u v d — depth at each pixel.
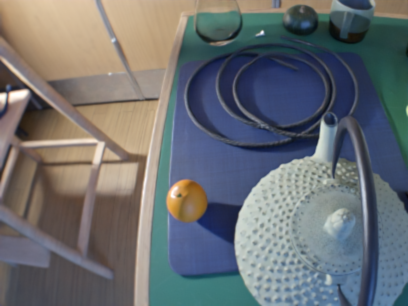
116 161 1.081
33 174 0.978
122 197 1.002
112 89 1.144
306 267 0.249
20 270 0.749
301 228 0.259
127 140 1.142
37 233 0.532
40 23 0.772
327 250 0.248
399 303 0.302
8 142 0.493
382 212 0.289
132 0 0.816
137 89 1.178
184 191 0.301
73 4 0.760
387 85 0.500
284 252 0.257
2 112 0.519
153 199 0.342
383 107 0.470
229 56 0.481
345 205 0.273
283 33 0.550
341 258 0.246
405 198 0.379
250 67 0.484
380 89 0.492
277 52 0.494
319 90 0.471
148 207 0.335
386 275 0.261
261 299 0.256
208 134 0.396
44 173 0.992
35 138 1.075
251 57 0.498
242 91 0.453
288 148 0.404
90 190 0.815
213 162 0.379
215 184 0.362
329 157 0.335
